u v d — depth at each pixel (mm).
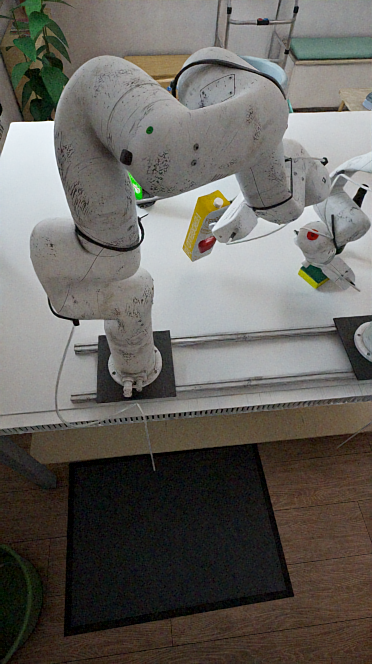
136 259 532
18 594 1345
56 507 1515
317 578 1397
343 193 813
